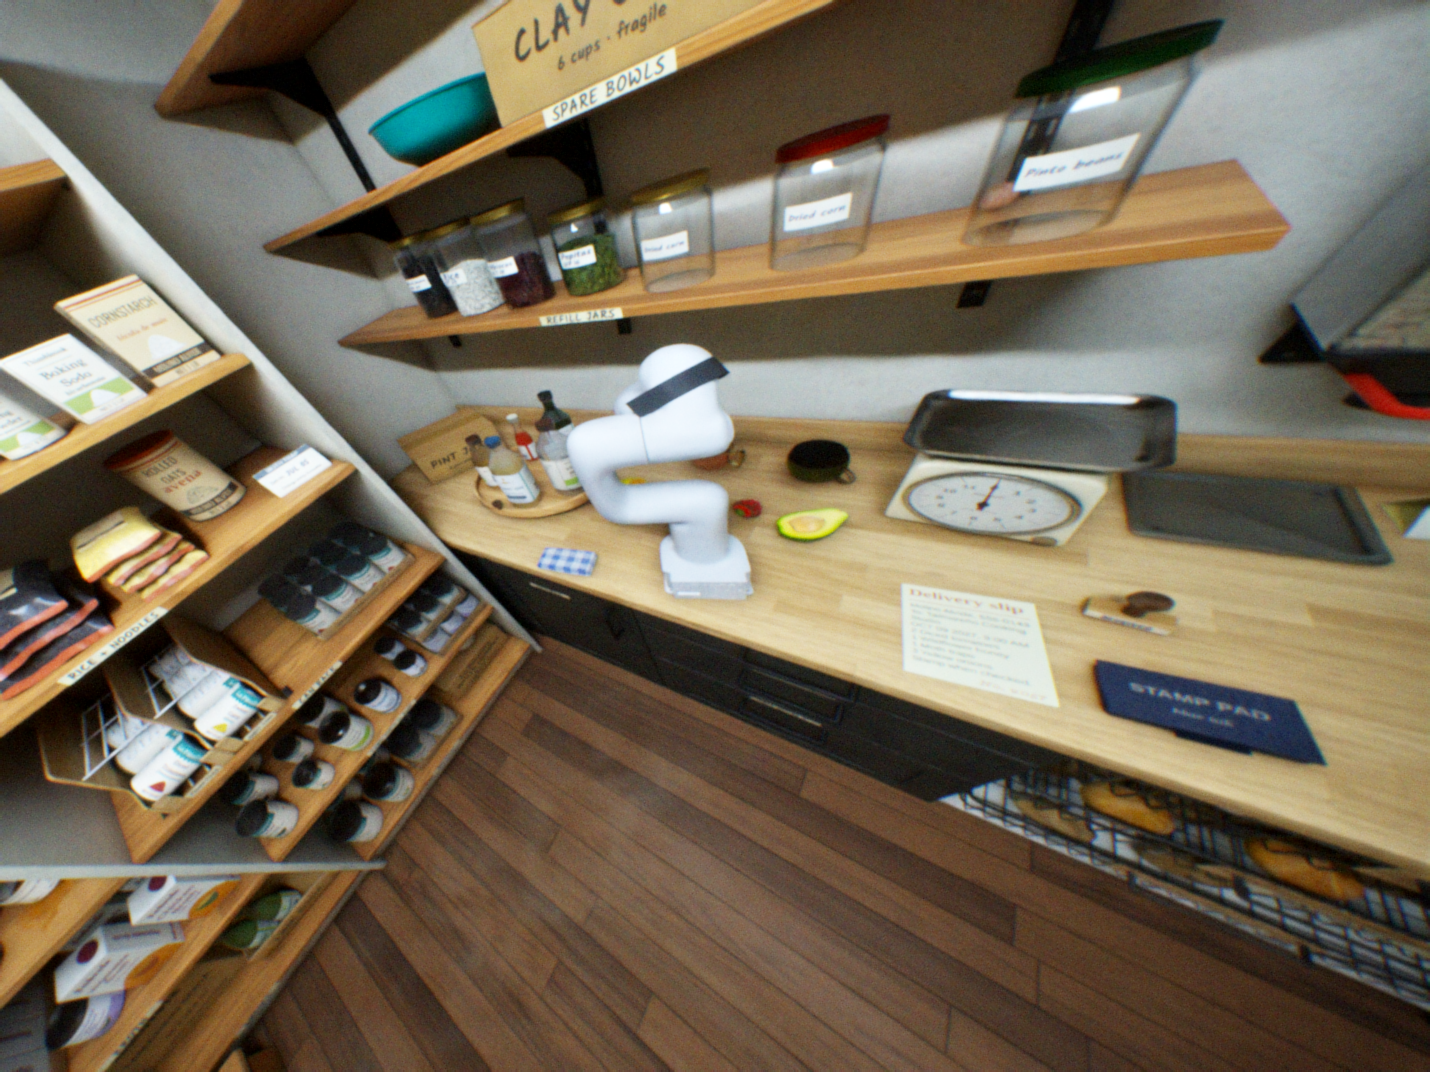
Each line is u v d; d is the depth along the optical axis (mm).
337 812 1220
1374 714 422
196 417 991
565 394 1230
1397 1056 651
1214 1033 706
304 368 1140
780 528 762
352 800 1296
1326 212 434
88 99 755
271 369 694
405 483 1380
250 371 714
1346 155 406
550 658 1601
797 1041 822
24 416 533
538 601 1227
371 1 695
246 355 666
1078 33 417
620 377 1076
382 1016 1022
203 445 1015
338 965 1119
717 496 601
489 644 1527
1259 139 421
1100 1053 723
